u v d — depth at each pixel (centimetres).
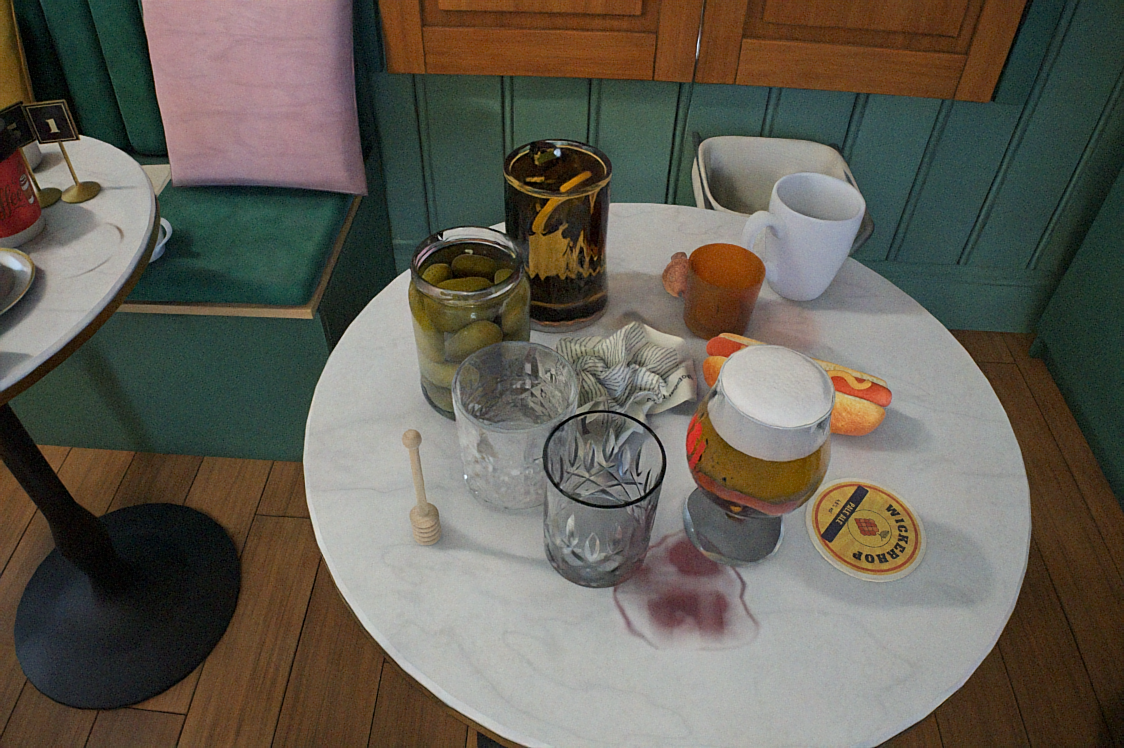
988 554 53.7
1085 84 139.2
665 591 51.7
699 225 82.5
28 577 131.3
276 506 144.2
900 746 113.1
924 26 131.5
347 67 123.9
